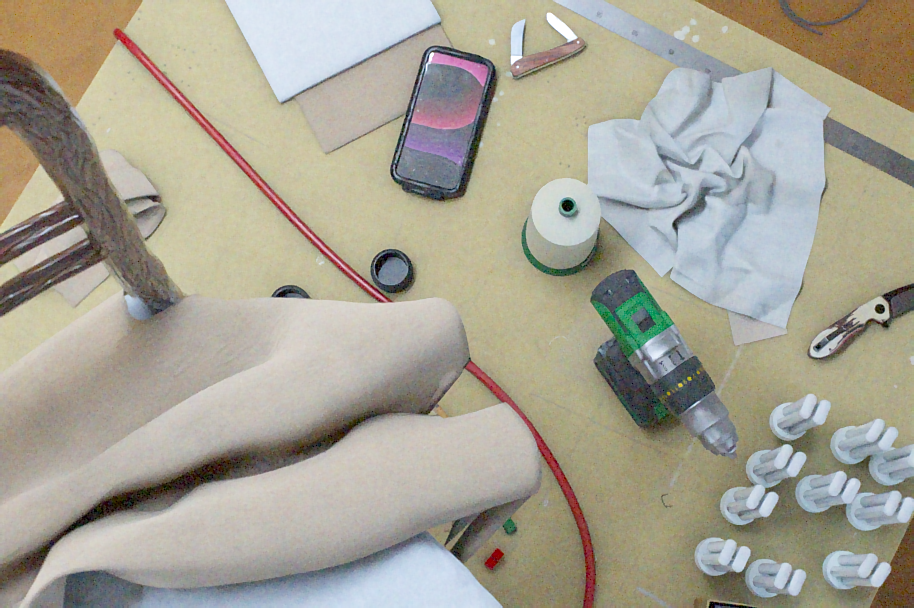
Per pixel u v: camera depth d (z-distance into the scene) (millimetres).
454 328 1107
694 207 1633
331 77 1660
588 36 1677
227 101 1656
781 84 1666
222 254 1621
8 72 789
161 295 1103
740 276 1619
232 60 1666
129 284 1055
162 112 1653
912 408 1596
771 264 1624
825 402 1433
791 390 1598
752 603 1552
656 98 1649
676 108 1643
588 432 1586
